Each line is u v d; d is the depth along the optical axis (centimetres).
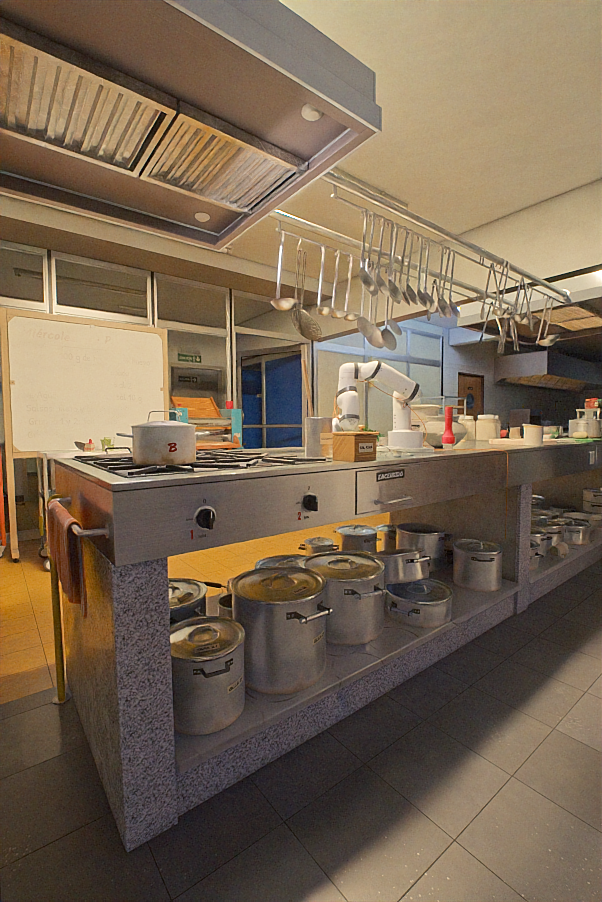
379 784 114.2
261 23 97.6
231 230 195.1
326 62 110.5
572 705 145.2
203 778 108.5
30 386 318.3
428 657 170.3
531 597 230.4
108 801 108.5
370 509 136.6
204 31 89.9
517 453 201.2
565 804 106.3
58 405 330.8
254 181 154.7
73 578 106.8
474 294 373.2
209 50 102.6
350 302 498.5
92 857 93.9
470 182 298.8
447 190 309.4
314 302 541.5
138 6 90.8
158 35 98.2
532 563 232.6
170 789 100.9
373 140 254.1
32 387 319.2
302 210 338.6
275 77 102.7
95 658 111.2
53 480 380.8
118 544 88.4
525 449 205.9
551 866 90.8
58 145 132.0
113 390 356.1
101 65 105.3
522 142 254.8
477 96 218.4
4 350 307.2
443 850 95.3
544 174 288.0
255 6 96.4
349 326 501.7
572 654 178.0
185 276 442.9
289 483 116.0
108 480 91.5
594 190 295.2
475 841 97.3
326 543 229.6
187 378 882.0
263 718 116.4
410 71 202.8
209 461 129.1
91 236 346.2
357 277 487.4
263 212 169.9
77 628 133.7
